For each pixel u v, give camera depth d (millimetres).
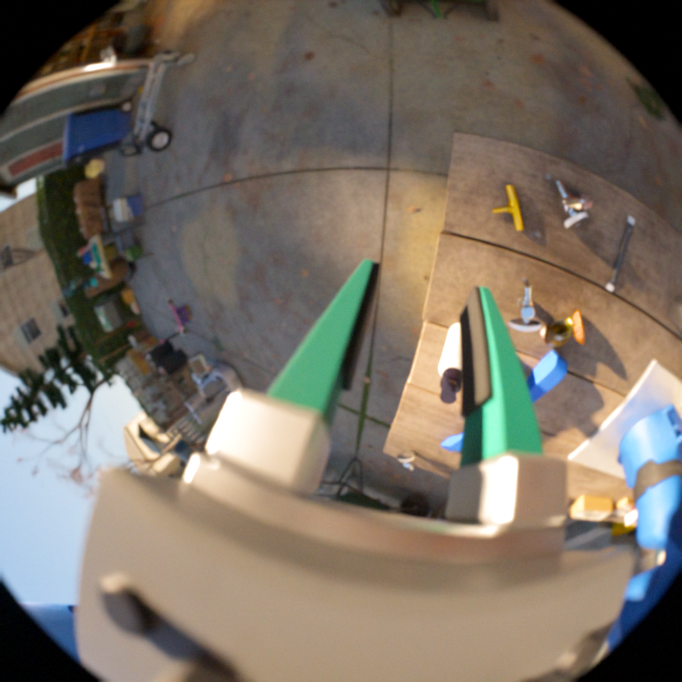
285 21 449
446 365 274
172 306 2793
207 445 2964
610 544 709
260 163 1148
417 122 693
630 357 189
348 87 693
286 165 1091
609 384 230
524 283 260
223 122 1053
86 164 1984
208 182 1412
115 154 1877
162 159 1496
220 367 2784
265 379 2480
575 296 222
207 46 621
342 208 1104
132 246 2476
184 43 583
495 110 500
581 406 278
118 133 1313
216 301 2188
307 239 1311
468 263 291
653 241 101
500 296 289
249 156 1147
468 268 295
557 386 294
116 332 4380
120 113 1134
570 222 165
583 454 295
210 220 1624
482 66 381
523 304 244
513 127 508
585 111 252
